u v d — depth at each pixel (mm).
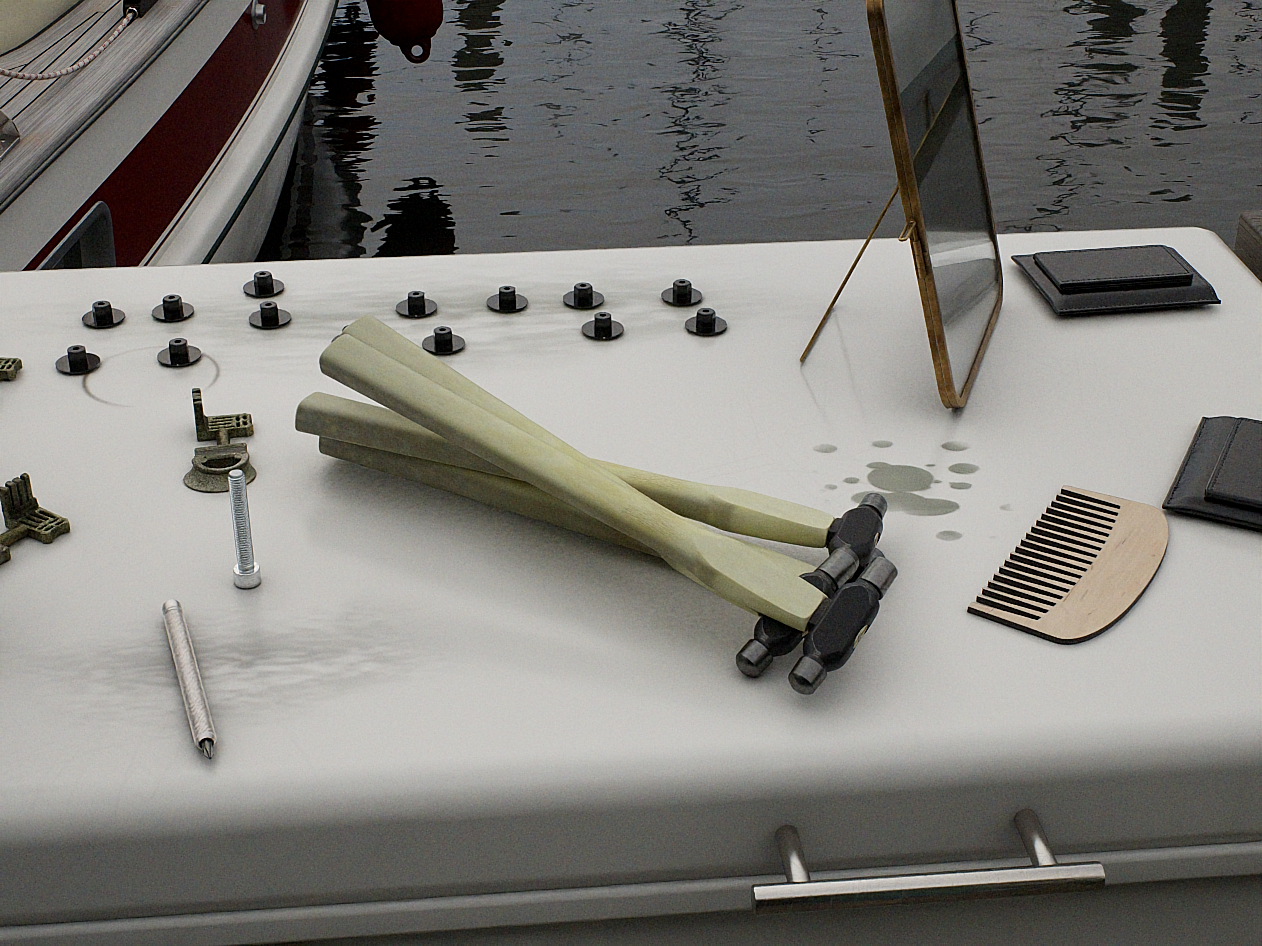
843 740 793
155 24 3586
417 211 5597
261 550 916
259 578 889
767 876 810
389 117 6286
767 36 7052
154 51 3494
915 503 956
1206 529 936
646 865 796
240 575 883
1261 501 931
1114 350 1104
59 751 784
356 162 5935
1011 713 808
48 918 780
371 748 786
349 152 6009
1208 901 860
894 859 811
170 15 3635
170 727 798
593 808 779
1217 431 1003
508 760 781
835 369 1082
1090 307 1139
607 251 1223
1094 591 882
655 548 850
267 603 877
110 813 760
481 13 7284
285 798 767
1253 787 809
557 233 5461
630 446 1005
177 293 1166
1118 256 1181
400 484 970
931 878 763
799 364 1087
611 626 862
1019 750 794
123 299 1158
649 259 1213
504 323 1132
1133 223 5541
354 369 910
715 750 788
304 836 770
